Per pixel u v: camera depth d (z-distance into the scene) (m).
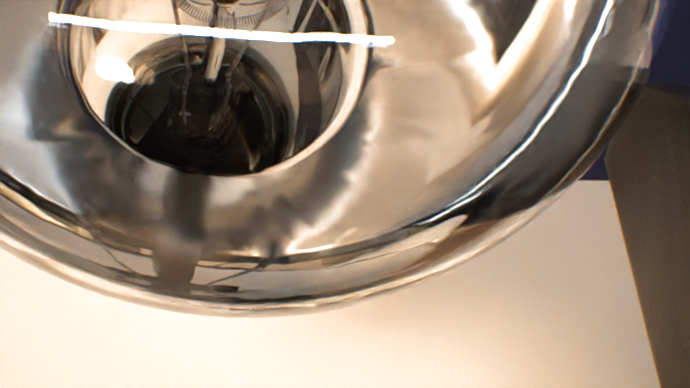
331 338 0.249
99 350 0.246
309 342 0.249
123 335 0.245
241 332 0.247
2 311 0.242
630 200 0.121
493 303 0.249
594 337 0.254
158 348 0.247
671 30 0.230
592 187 0.241
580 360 0.255
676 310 0.107
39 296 0.241
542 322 0.251
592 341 0.254
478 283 0.247
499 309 0.250
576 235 0.245
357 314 0.248
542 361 0.255
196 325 0.246
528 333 0.252
